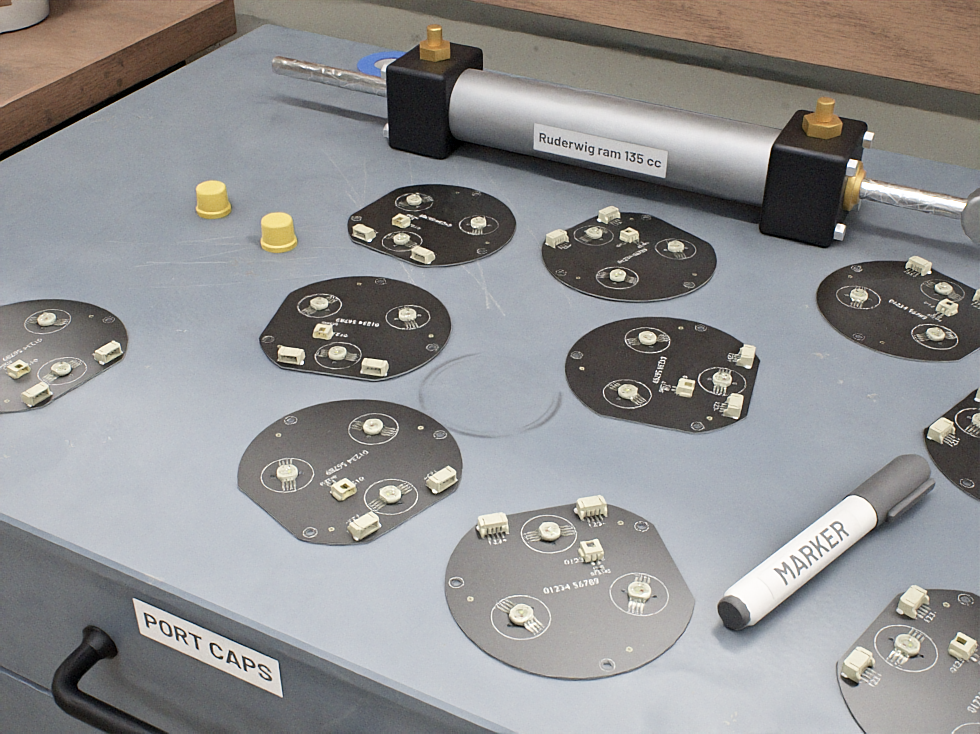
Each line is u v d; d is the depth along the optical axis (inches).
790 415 23.87
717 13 33.76
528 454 22.83
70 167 32.29
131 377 24.70
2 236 29.29
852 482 22.27
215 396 24.21
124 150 33.14
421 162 32.71
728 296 27.38
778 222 29.27
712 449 23.00
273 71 34.96
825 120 28.51
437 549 20.76
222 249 28.88
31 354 25.24
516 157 33.00
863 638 19.17
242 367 25.01
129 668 22.16
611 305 27.04
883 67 32.42
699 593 19.99
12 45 37.15
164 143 33.52
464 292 27.43
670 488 22.09
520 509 21.60
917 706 18.10
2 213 30.22
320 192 31.26
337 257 28.63
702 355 25.42
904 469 21.50
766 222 29.41
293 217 30.18
